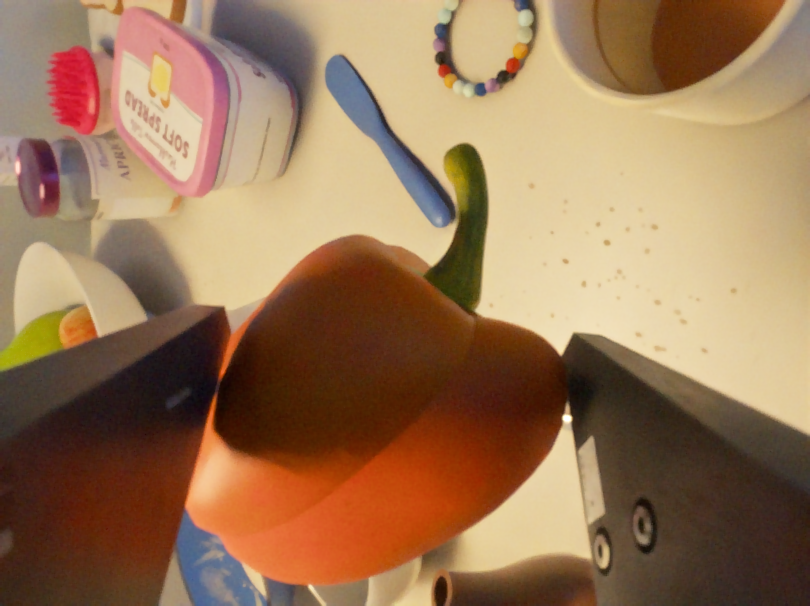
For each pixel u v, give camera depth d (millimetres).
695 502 77
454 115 341
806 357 241
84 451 69
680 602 78
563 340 315
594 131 287
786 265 241
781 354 247
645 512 89
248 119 396
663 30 247
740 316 255
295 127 436
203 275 566
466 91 323
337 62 395
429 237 367
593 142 288
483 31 320
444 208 346
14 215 1013
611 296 293
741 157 246
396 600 370
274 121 416
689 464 79
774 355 249
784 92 202
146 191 532
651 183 272
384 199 389
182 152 403
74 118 578
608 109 280
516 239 325
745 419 79
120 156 515
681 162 262
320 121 419
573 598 258
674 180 265
